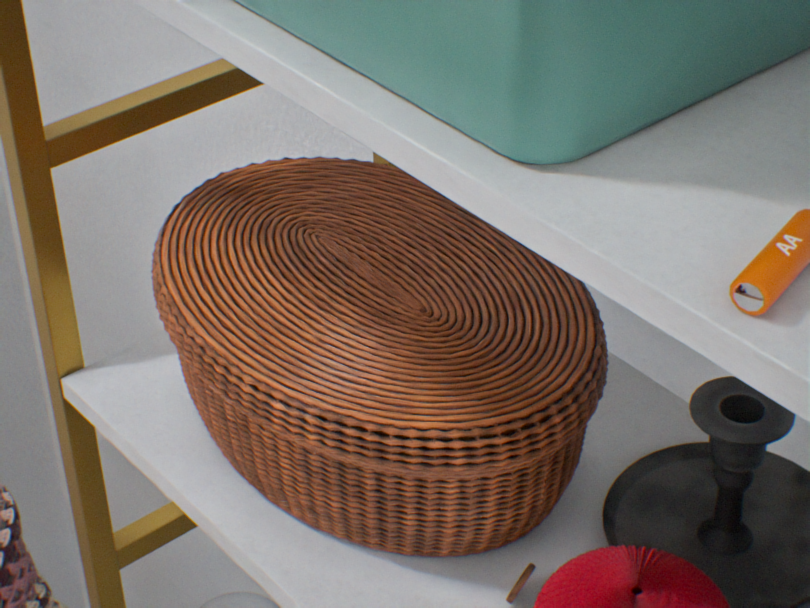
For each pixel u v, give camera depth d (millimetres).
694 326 532
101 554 1151
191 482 968
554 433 854
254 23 703
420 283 935
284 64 673
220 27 702
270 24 702
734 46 633
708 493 947
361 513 938
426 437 842
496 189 591
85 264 1899
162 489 982
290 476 906
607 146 614
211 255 964
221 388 896
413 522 883
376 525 894
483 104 601
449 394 855
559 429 852
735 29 628
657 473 959
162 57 1534
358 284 936
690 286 540
